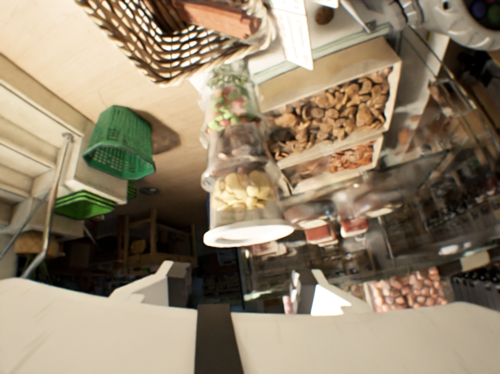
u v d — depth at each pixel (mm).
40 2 796
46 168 1470
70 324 54
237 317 67
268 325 64
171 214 3913
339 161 831
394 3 212
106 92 1406
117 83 1361
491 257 283
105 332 54
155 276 100
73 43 1044
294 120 552
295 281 114
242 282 5753
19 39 914
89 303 64
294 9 181
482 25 167
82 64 1176
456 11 163
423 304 265
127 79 1350
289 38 220
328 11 373
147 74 323
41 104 1182
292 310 382
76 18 929
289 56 247
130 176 1762
